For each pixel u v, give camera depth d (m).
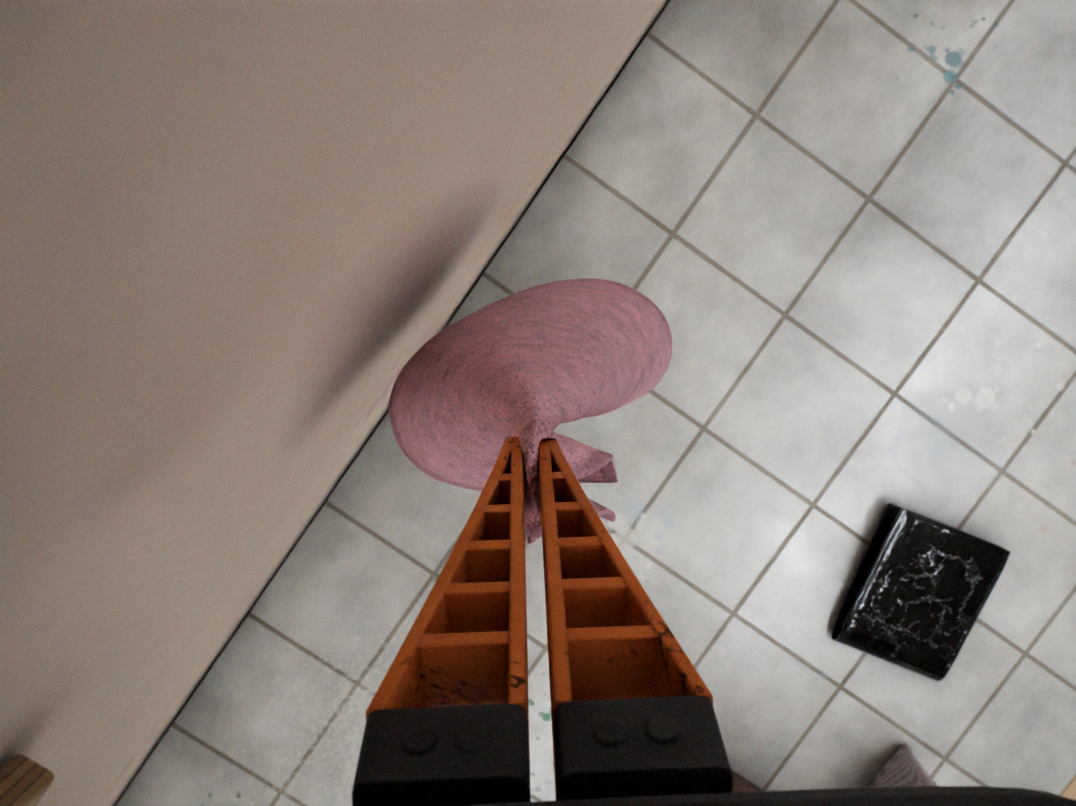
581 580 0.146
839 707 0.630
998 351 0.608
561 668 0.124
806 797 0.099
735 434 0.607
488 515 0.169
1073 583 0.627
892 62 0.585
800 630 0.623
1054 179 0.597
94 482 0.131
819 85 0.584
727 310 0.598
